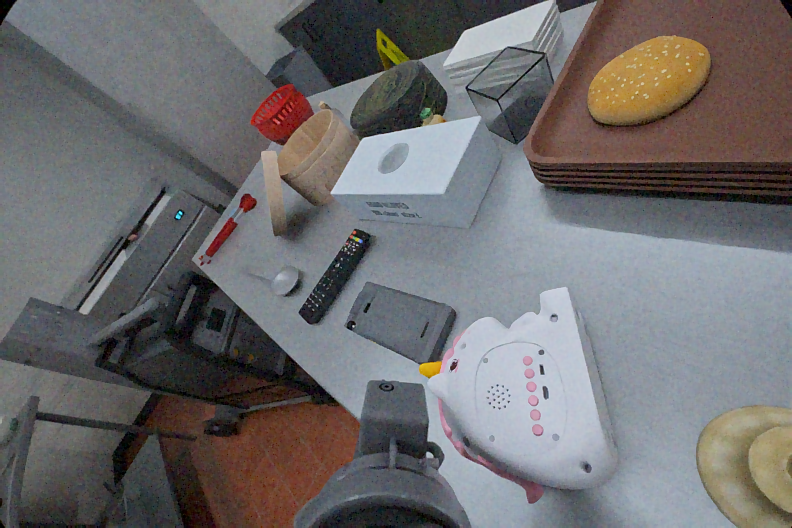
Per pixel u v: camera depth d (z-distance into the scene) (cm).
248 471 177.2
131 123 202.9
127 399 266.2
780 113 25.1
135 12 164.9
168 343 117.7
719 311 24.7
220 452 199.2
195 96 189.5
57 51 150.4
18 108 193.4
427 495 11.6
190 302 123.6
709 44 31.4
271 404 170.8
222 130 202.5
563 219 36.0
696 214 28.6
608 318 28.9
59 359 136.4
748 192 25.4
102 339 135.1
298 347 53.1
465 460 30.4
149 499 173.0
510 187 42.5
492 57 50.0
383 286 45.5
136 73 170.6
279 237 76.4
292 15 249.9
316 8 233.4
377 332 42.1
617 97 31.8
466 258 41.4
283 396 157.2
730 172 25.0
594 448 19.4
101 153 222.9
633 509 22.5
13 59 186.6
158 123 177.4
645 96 30.1
